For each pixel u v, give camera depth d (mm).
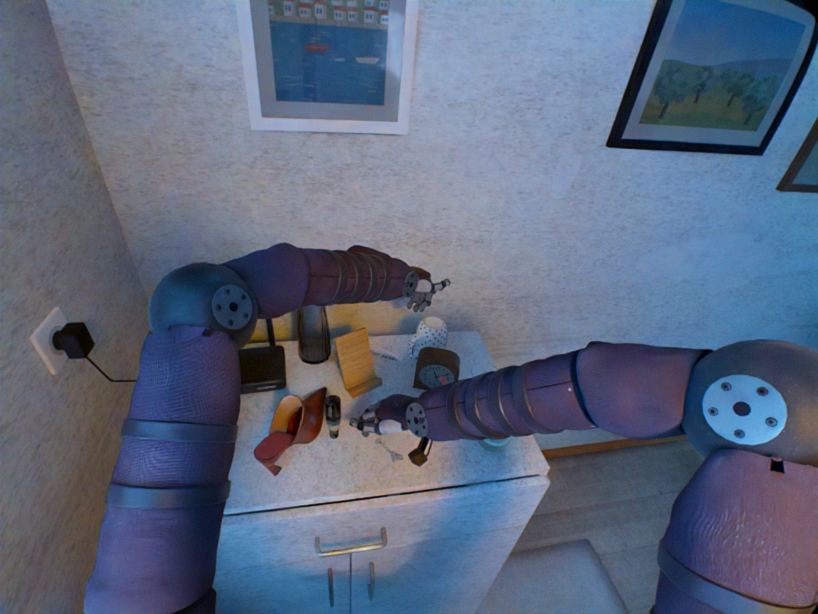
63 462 674
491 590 1424
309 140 880
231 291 365
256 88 785
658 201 1140
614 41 865
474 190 1021
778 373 230
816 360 230
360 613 1052
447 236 1089
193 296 344
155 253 972
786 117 1047
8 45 574
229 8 718
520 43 836
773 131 1044
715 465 244
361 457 772
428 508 753
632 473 1866
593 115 956
